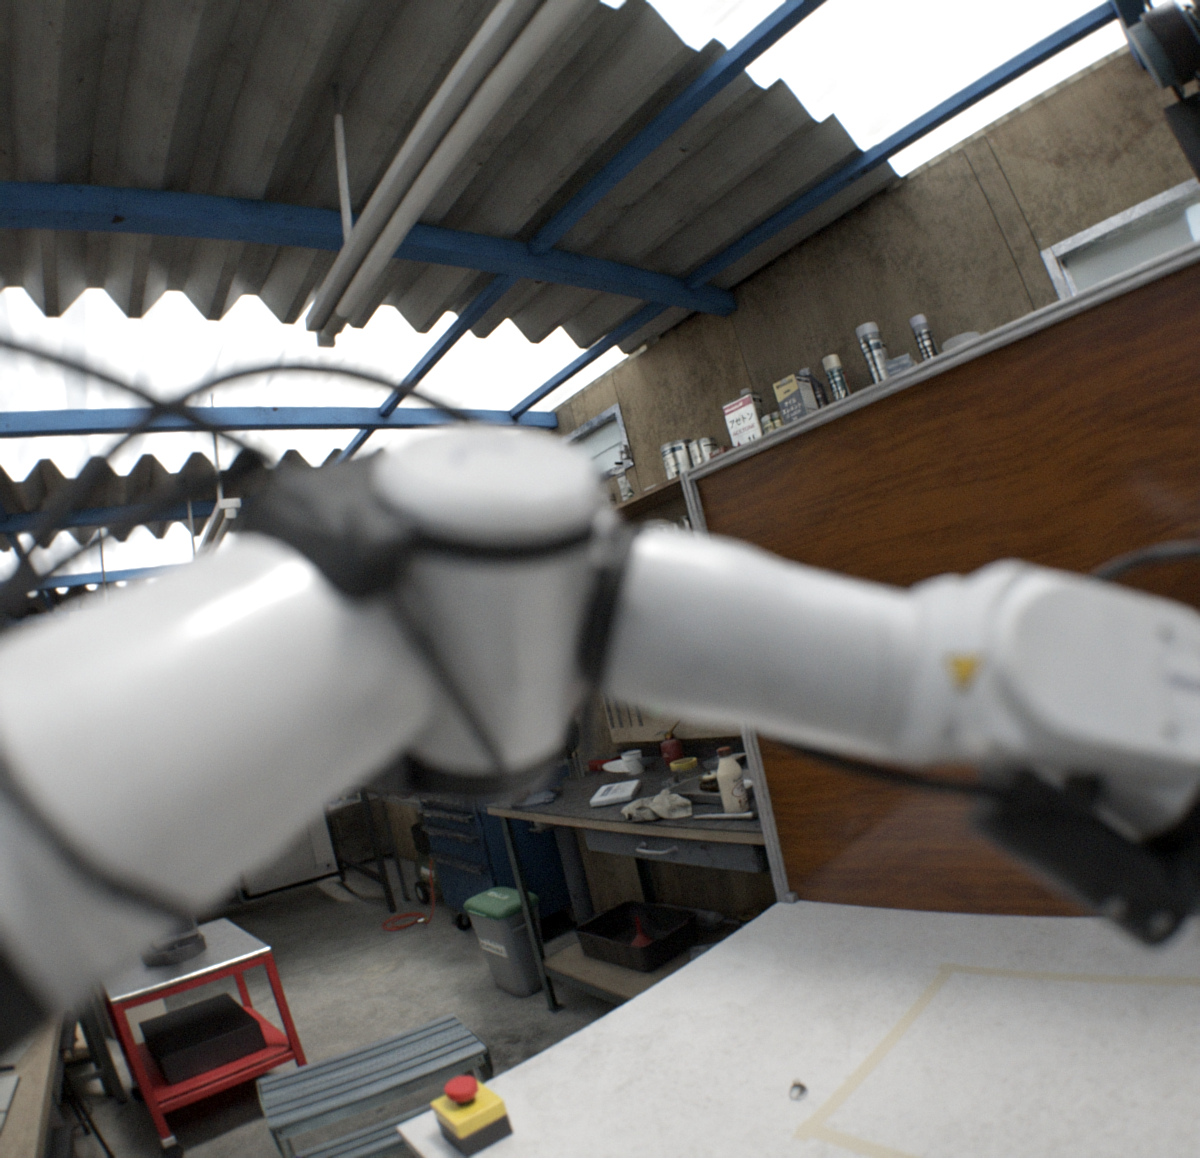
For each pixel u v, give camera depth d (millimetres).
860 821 1094
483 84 704
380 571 194
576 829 3166
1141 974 617
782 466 1177
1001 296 1541
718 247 1912
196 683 150
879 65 1233
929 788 237
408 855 4953
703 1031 830
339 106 1110
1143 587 745
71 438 2003
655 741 2689
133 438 186
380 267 1030
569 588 227
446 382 2645
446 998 2526
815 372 2004
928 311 1702
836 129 1513
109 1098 1761
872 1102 589
